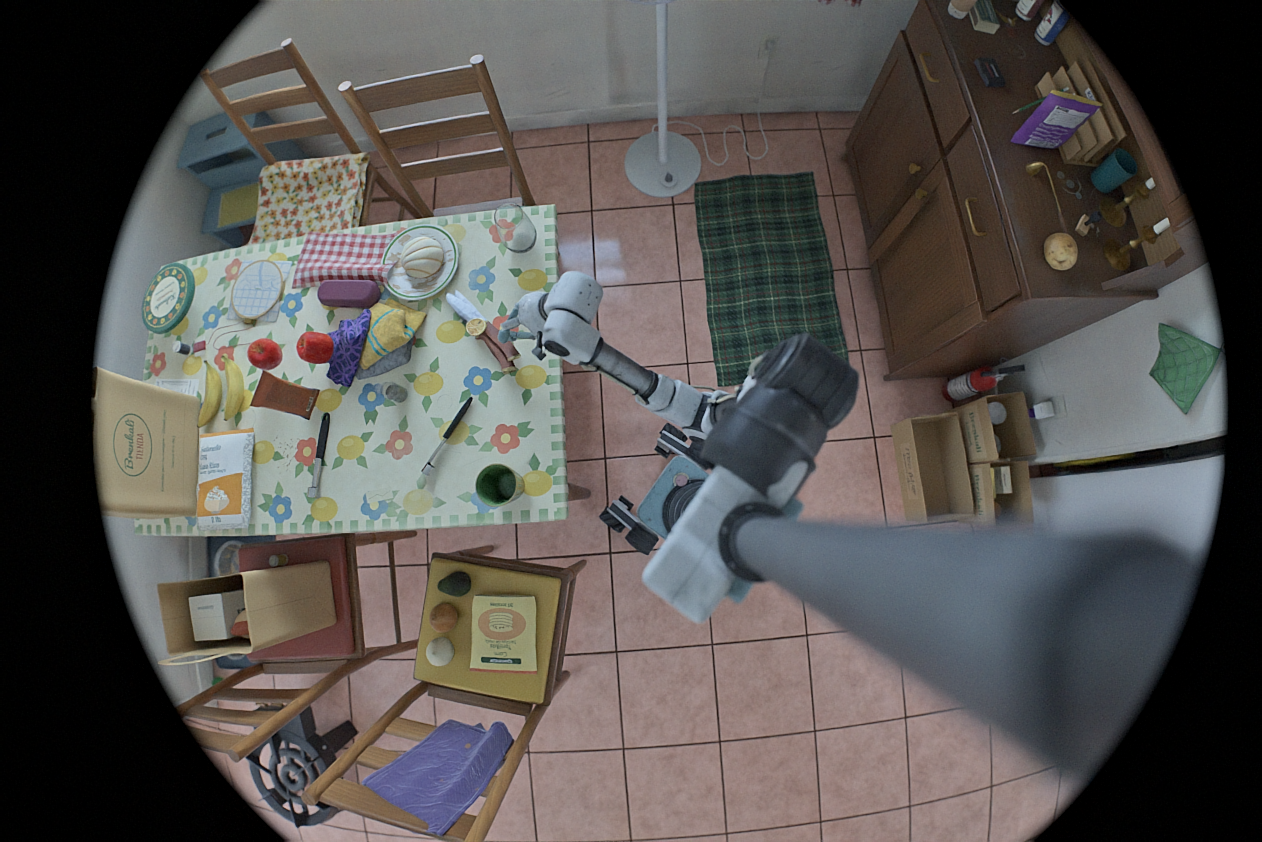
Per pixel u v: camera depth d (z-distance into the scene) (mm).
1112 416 1258
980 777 1601
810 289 1940
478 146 2088
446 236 1169
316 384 1122
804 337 601
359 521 1063
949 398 1833
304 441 1097
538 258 1173
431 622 1239
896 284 1683
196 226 1804
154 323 1087
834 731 1649
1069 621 69
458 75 1107
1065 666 66
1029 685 70
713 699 1677
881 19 1638
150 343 1150
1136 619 56
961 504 1701
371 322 1102
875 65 1860
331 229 1492
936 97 1290
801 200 2011
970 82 1152
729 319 1920
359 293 1119
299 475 1083
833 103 2059
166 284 1107
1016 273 1082
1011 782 1591
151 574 1482
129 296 1460
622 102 2009
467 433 1098
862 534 177
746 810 1602
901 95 1483
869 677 1682
